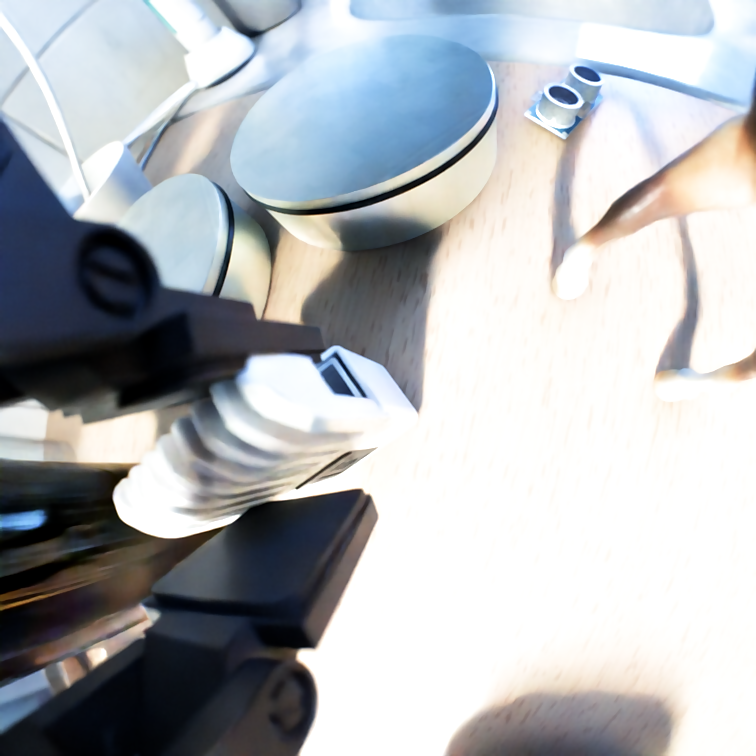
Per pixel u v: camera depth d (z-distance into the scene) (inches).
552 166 4.10
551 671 3.12
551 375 3.78
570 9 10.02
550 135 4.17
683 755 1.97
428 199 3.82
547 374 3.79
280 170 3.79
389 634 3.82
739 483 2.80
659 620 2.83
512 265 4.09
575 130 4.05
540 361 3.84
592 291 3.75
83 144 6.12
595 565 3.27
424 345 4.28
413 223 4.19
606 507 3.35
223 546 2.08
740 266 3.08
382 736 3.52
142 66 6.41
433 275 4.38
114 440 5.92
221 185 6.05
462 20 5.14
